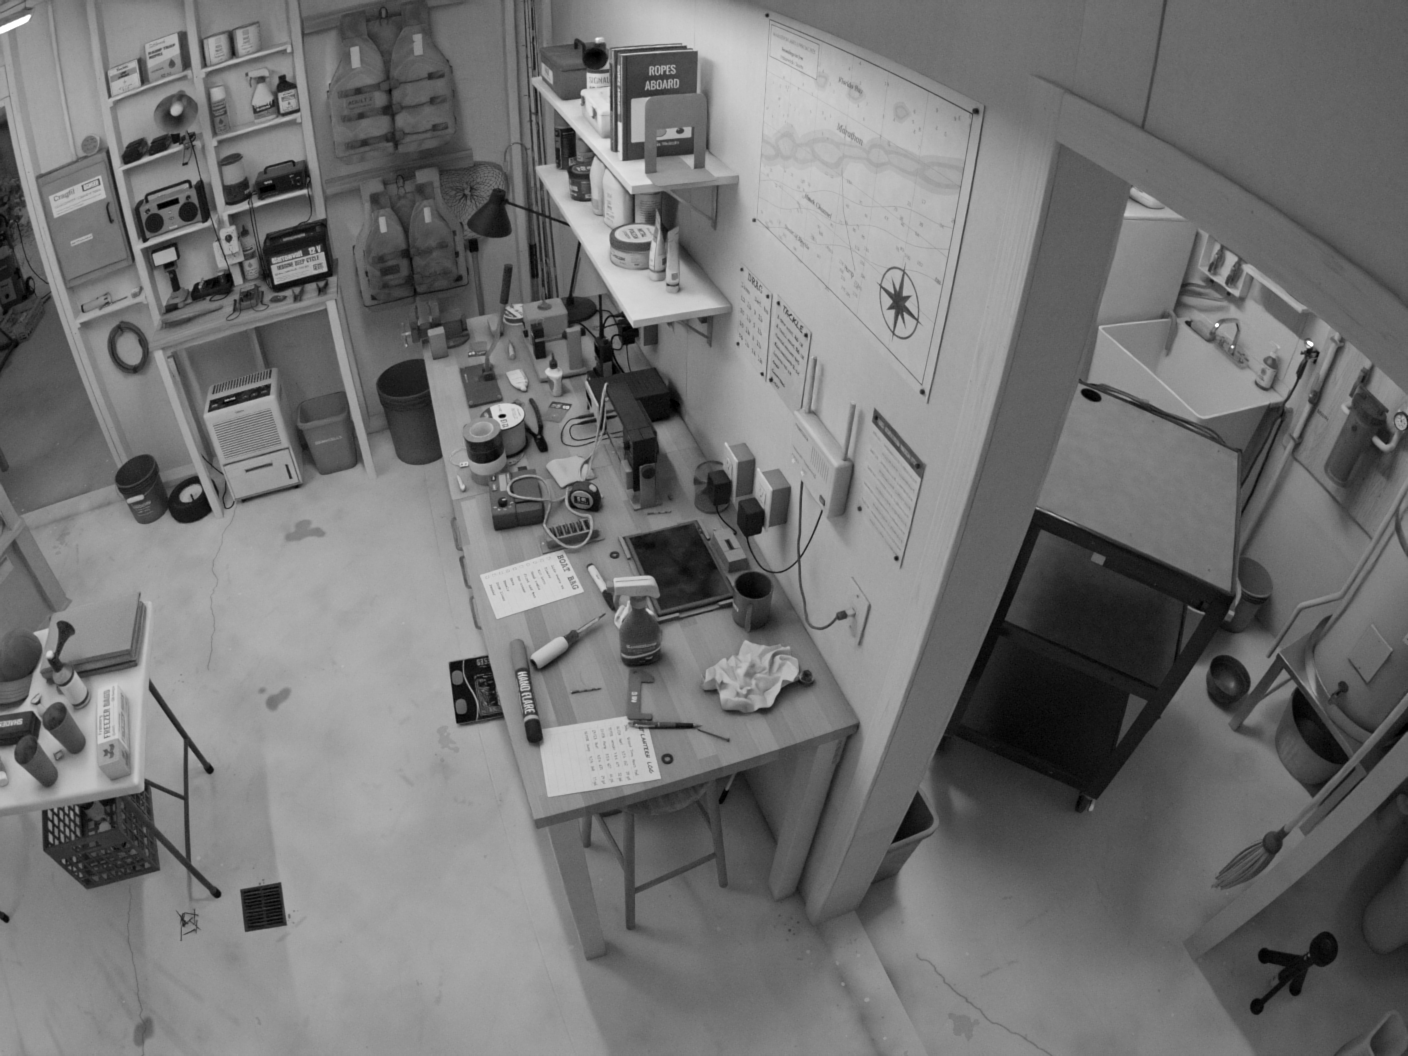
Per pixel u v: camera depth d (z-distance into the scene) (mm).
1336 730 2114
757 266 1603
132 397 3159
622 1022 1977
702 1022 1985
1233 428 2626
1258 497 2913
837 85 1133
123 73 2171
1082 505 1879
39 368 4323
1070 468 1976
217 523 3278
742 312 1729
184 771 2195
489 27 2754
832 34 1096
